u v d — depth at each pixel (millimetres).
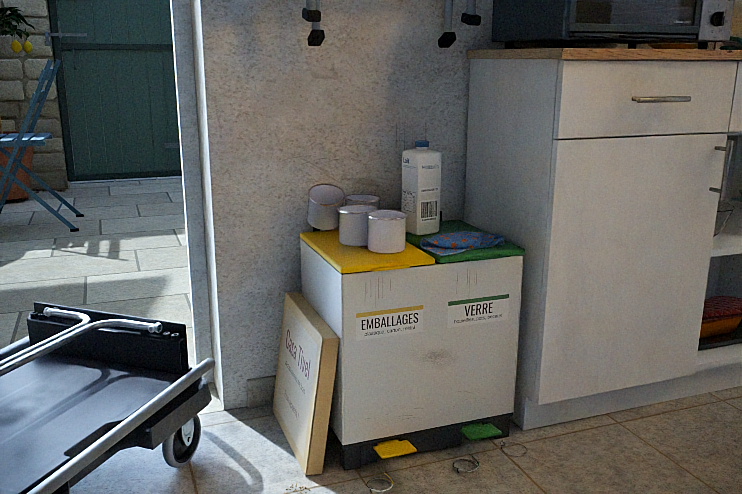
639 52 1465
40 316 1586
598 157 1508
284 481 1485
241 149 1633
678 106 1550
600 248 1573
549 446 1624
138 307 2510
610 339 1652
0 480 1118
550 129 1479
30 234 3528
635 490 1460
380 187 1782
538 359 1605
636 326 1670
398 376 1506
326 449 1607
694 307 1723
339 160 1725
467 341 1547
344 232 1544
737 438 1662
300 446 1537
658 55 1484
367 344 1459
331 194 1702
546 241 1533
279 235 1719
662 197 1599
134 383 1452
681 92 1543
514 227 1646
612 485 1477
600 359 1656
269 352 1788
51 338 1414
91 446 1202
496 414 1627
